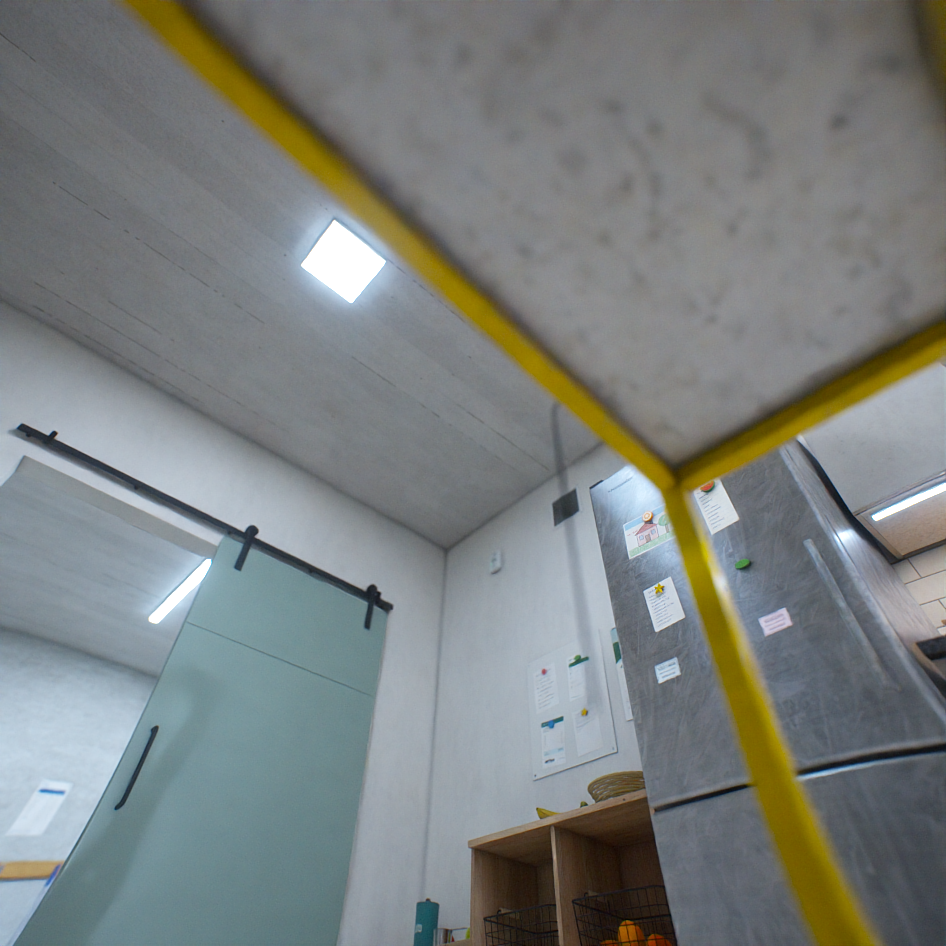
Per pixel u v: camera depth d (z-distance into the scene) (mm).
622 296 658
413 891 2718
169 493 3030
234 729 2533
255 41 509
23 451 2651
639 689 1664
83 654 5434
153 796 2207
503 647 3231
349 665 3111
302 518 3536
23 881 4552
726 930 1229
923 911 1073
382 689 3232
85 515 4140
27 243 2809
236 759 2470
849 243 611
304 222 2697
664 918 1910
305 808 2546
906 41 505
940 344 653
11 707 4923
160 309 3022
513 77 521
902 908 1086
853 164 561
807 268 630
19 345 2933
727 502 1778
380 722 3106
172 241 2778
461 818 2801
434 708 3402
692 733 1478
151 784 2223
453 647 3588
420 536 4183
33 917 1923
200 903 2144
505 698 3009
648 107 533
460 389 3304
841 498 2018
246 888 2249
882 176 568
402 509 4003
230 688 2621
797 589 1470
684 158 561
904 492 1738
